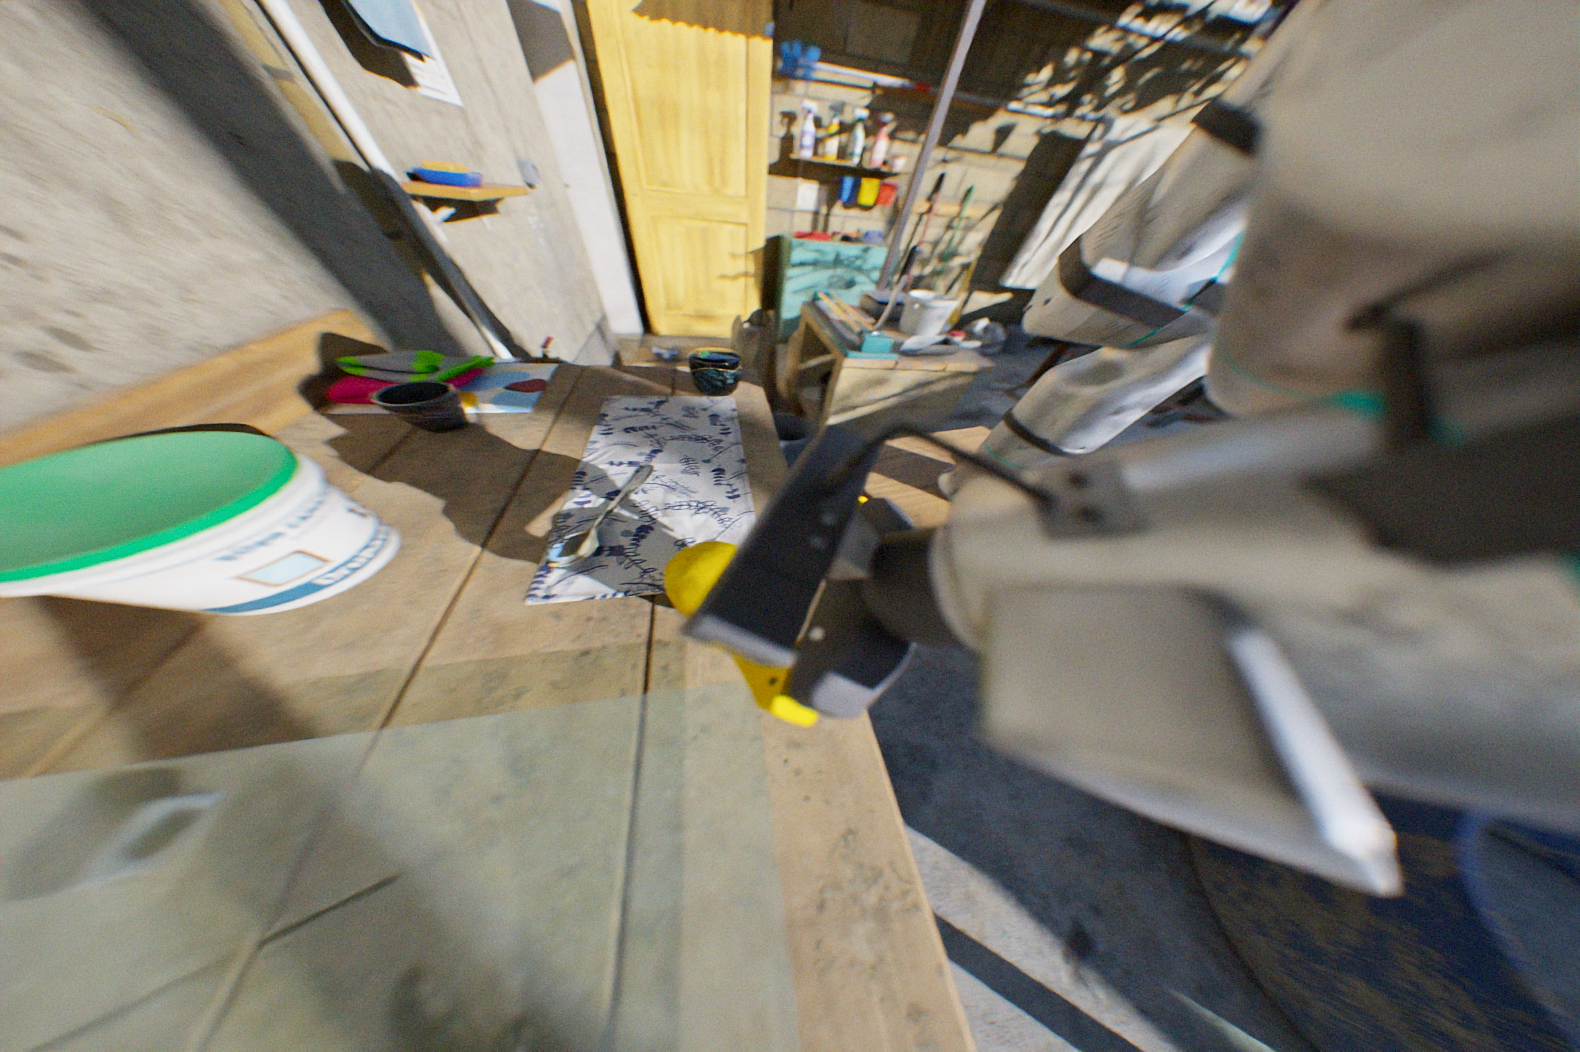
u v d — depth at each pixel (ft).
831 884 0.572
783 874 0.576
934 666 3.339
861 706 0.421
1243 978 2.095
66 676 0.685
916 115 7.117
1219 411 8.694
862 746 0.720
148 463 0.676
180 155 1.183
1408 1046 1.609
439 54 2.466
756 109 6.512
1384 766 0.167
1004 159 7.906
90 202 1.000
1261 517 0.182
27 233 0.903
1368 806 2.085
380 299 1.873
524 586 0.917
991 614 0.234
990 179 8.194
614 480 1.255
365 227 1.821
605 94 6.349
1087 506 0.241
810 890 0.565
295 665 0.735
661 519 1.132
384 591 0.872
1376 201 0.165
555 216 4.267
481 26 3.016
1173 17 6.443
